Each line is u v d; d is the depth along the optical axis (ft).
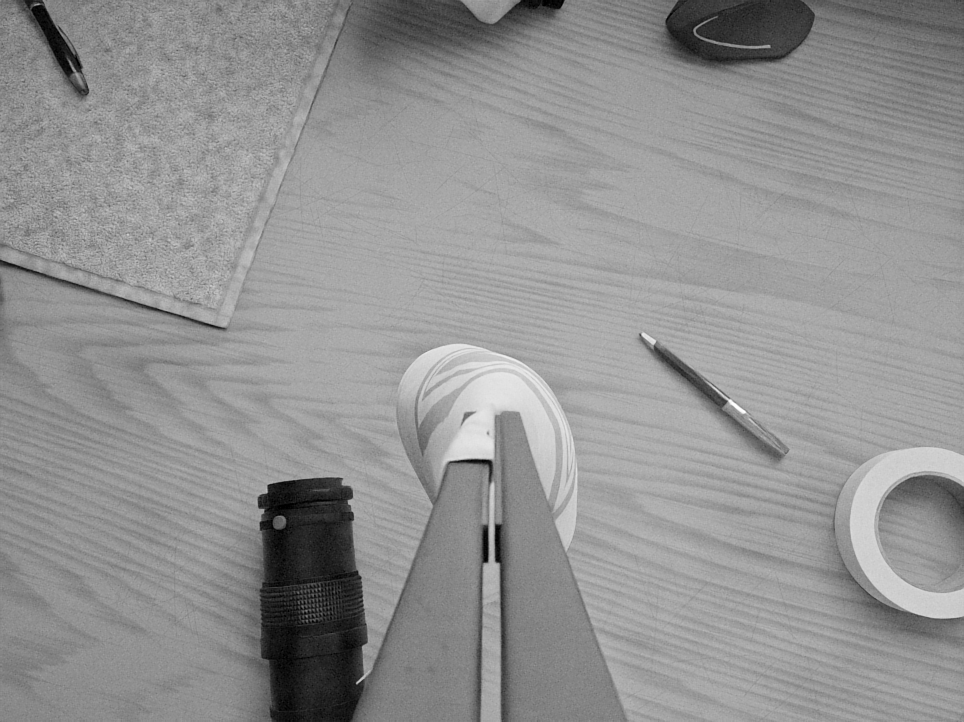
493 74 2.006
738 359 1.855
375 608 1.755
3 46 2.024
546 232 1.922
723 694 1.711
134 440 1.835
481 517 0.415
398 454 1.821
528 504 0.420
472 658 0.347
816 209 1.925
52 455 1.831
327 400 1.848
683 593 1.753
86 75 2.005
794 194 1.933
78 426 1.843
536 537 0.401
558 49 2.018
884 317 1.870
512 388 0.612
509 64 2.011
